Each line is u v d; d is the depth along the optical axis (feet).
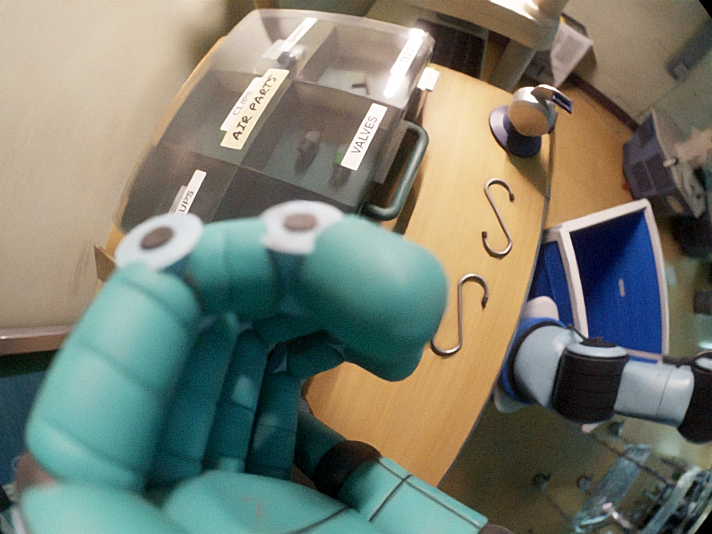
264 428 0.236
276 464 0.216
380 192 0.814
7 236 0.423
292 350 0.294
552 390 1.166
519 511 3.155
